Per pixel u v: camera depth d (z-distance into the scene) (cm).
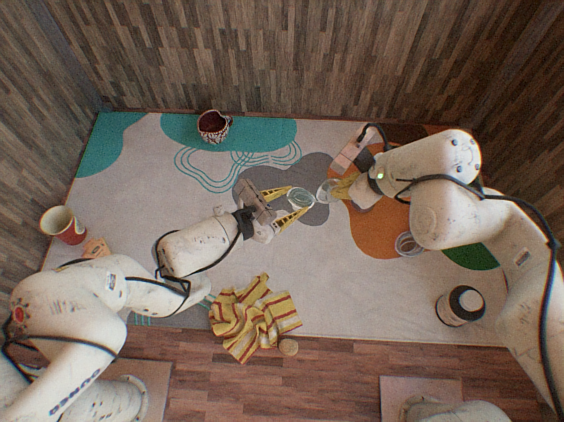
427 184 45.3
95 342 40.1
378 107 124.7
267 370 92.1
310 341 95.3
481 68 107.2
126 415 79.6
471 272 103.4
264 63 111.0
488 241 49.5
